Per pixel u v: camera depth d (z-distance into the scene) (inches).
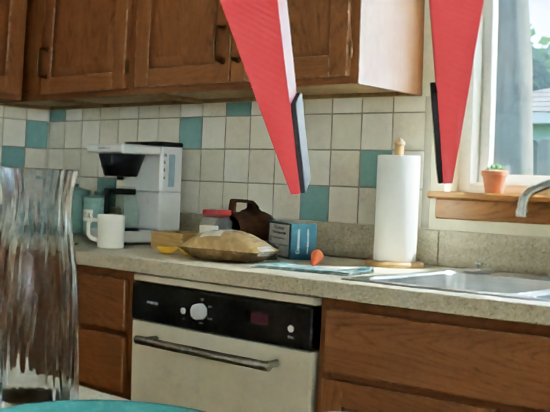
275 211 116.78
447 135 12.39
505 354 70.70
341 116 110.50
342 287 79.31
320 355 83.15
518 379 69.92
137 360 97.63
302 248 102.98
